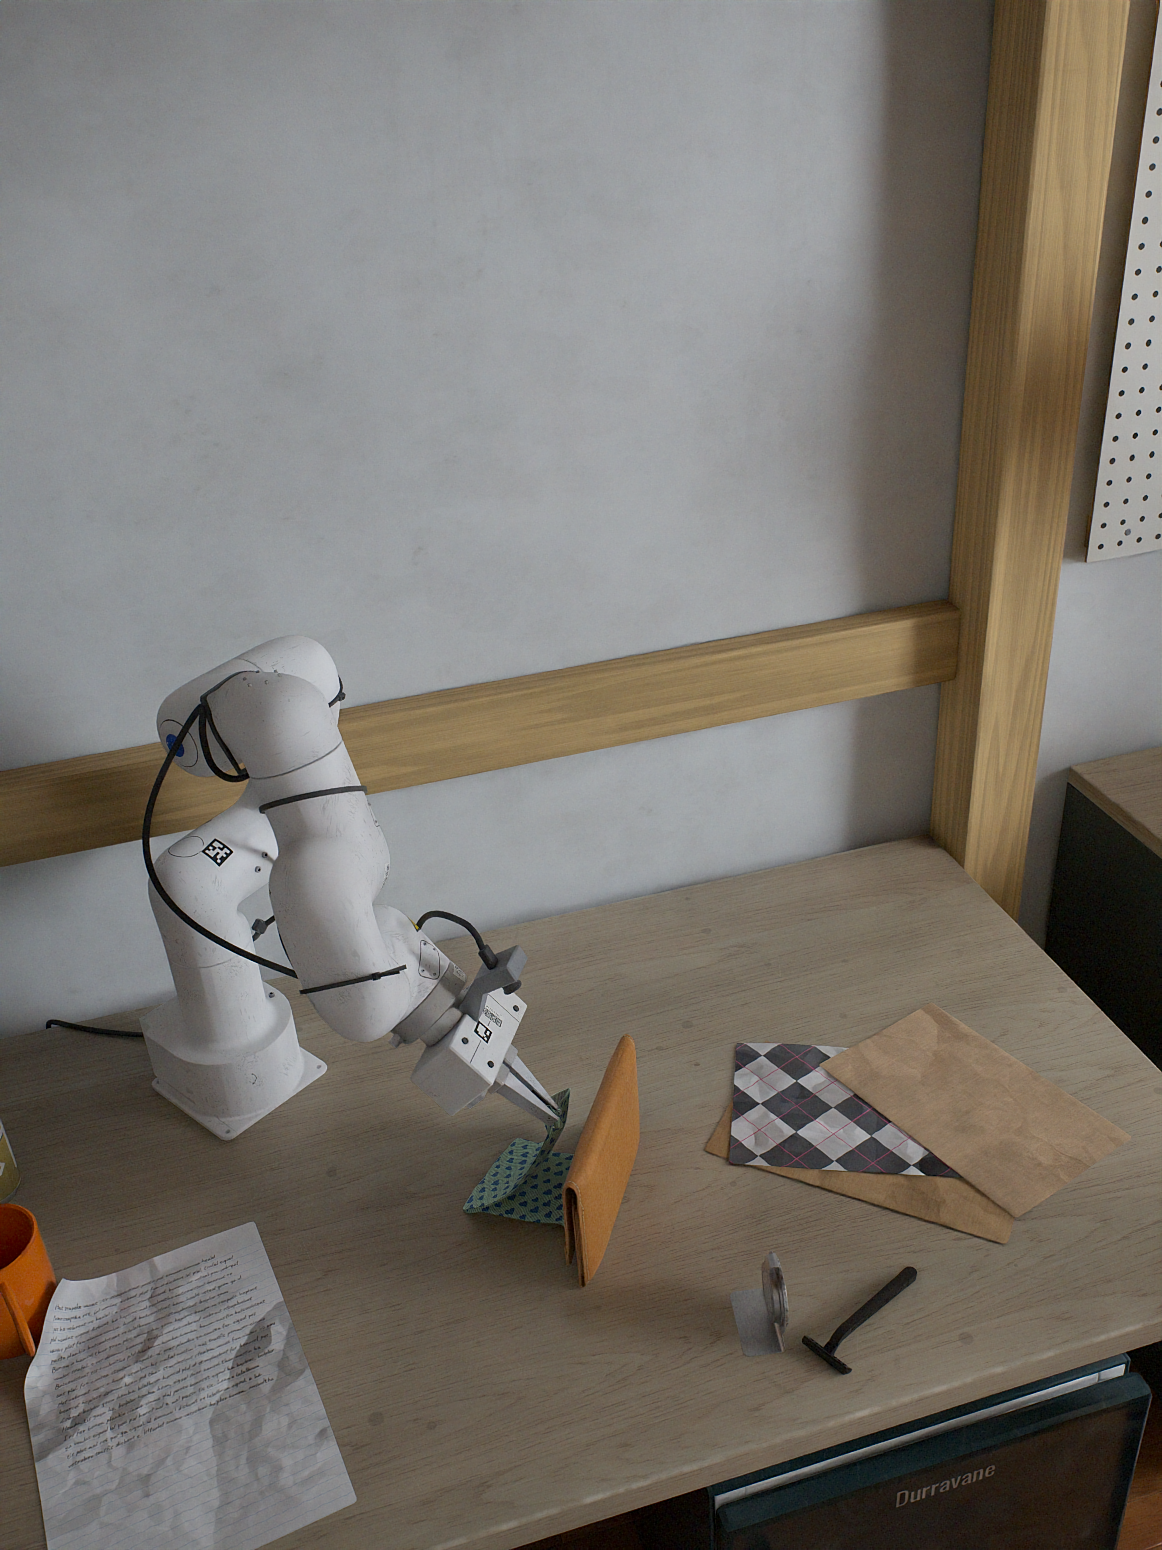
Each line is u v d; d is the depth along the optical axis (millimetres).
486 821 1582
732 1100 1345
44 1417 1091
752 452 1460
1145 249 1451
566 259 1312
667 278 1348
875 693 1598
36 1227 1134
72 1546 999
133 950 1532
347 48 1178
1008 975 1484
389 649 1449
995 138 1344
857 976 1497
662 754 1607
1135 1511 1727
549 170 1271
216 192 1202
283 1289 1185
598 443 1407
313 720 1082
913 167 1365
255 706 1070
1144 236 1444
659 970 1527
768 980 1501
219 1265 1210
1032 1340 1098
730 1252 1190
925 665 1600
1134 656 1738
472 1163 1296
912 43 1309
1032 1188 1227
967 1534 1353
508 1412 1071
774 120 1306
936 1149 1271
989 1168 1248
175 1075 1361
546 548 1445
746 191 1330
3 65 1116
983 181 1377
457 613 1451
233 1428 1073
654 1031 1440
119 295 1219
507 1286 1173
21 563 1303
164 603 1359
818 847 1739
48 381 1235
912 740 1701
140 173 1179
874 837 1757
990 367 1428
